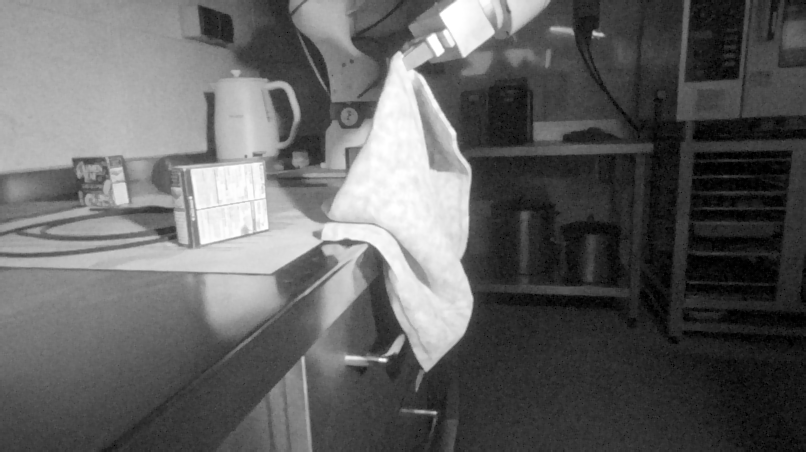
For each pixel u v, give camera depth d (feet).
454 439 4.441
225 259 1.401
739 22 6.307
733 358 6.874
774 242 7.766
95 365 0.804
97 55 3.485
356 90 3.566
